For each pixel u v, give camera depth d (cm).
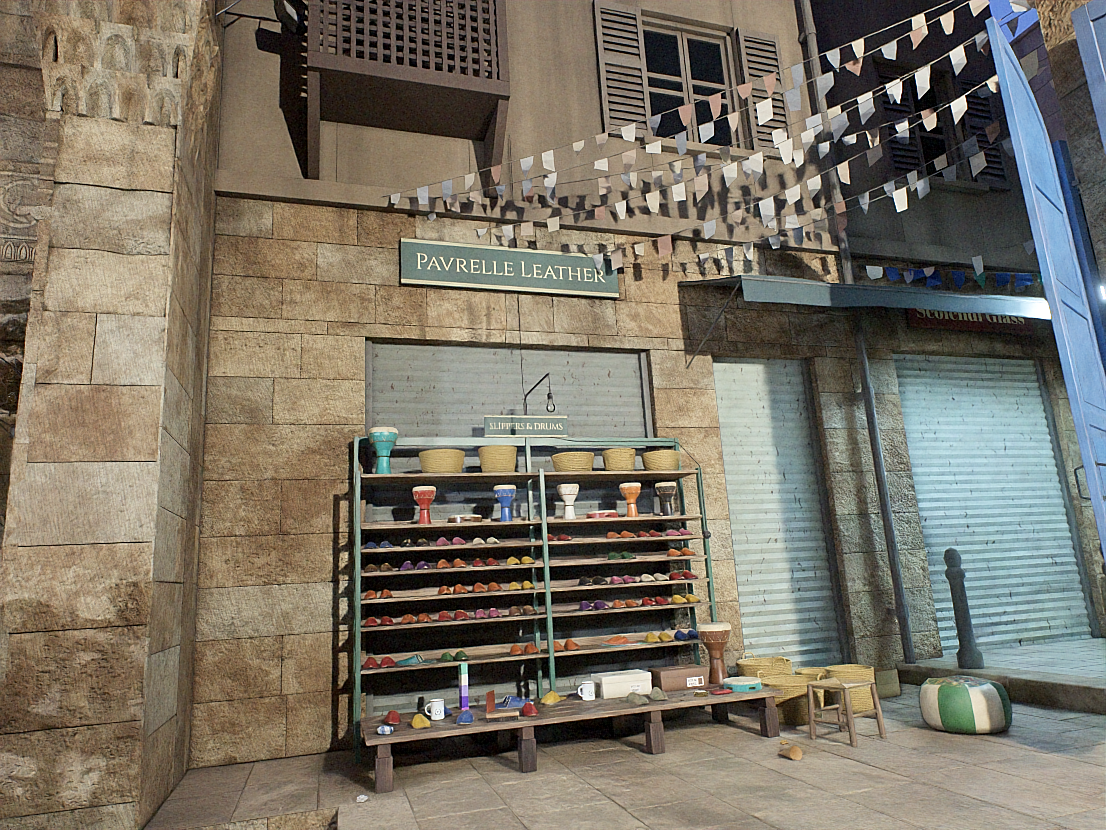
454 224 541.7
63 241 347.3
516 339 535.6
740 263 613.3
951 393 668.6
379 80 493.1
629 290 574.5
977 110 748.4
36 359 331.3
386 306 511.6
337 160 528.3
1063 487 679.1
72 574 316.4
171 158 372.2
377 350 515.5
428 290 523.7
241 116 514.1
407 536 493.2
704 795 310.3
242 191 491.9
